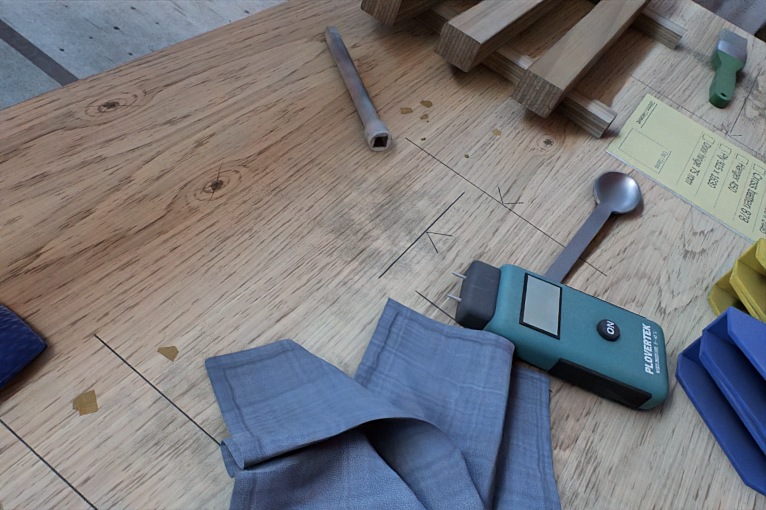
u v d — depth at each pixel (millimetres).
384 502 287
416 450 315
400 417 296
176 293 361
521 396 383
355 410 303
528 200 512
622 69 716
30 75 1535
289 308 377
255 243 401
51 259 351
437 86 581
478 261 416
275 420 315
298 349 355
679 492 374
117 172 405
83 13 1747
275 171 448
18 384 303
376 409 301
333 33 562
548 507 333
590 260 486
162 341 339
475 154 531
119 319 340
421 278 423
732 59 793
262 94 499
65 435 295
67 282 345
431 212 468
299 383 337
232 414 322
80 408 304
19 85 1503
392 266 422
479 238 465
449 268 437
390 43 605
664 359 405
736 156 657
